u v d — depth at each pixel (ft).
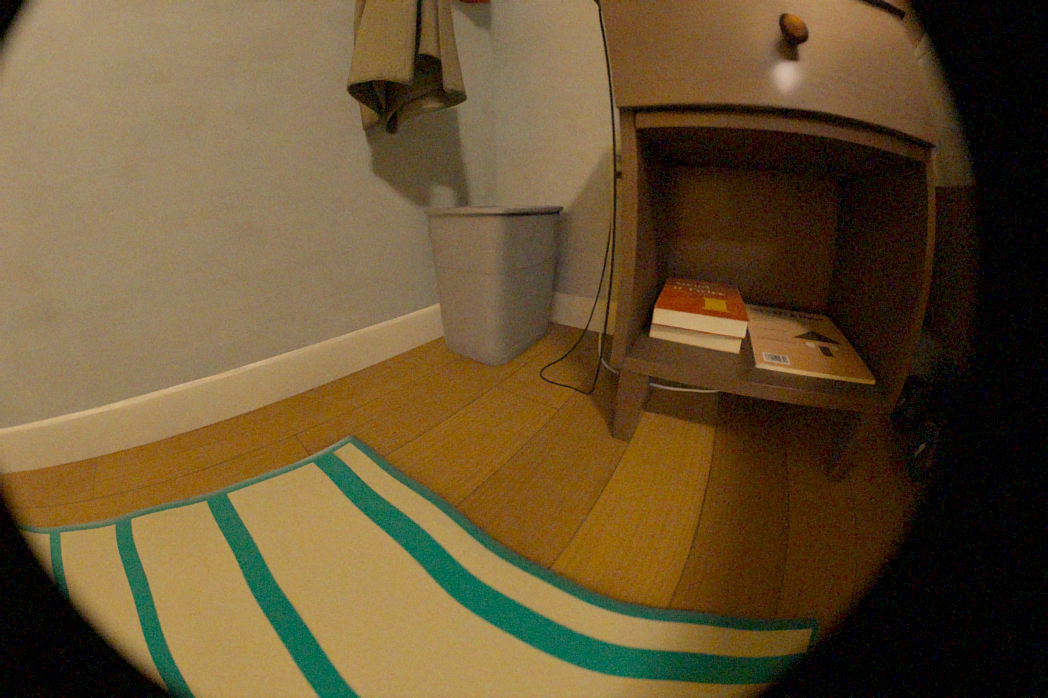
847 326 0.828
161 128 0.950
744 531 0.547
